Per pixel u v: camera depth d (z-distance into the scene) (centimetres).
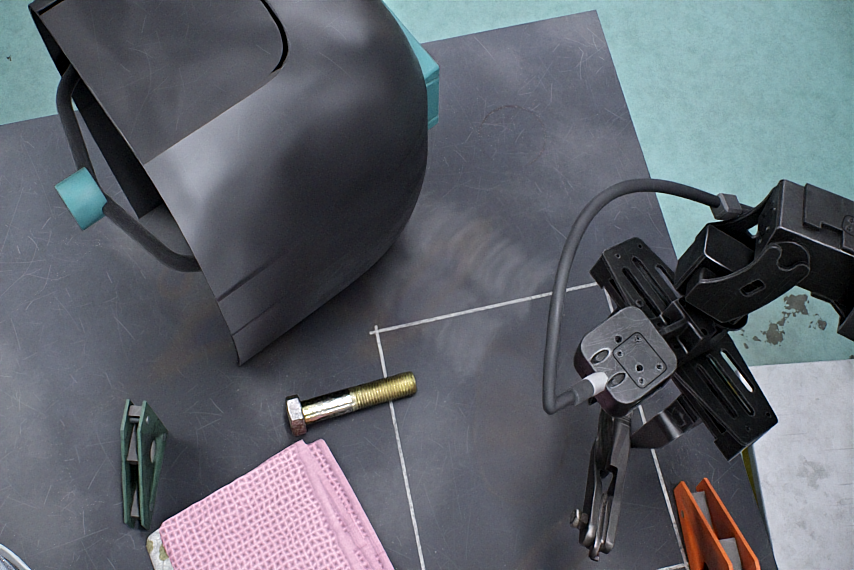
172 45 68.8
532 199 98.5
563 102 102.7
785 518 100.3
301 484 85.2
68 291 94.8
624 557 85.7
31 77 206.9
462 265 95.8
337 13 71.6
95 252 96.4
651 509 87.2
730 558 78.4
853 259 58.9
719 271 63.3
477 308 94.2
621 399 59.9
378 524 86.7
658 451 89.1
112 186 99.0
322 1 71.7
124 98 67.2
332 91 69.4
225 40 69.0
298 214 72.7
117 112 66.8
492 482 88.1
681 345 64.7
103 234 97.1
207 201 67.2
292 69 68.4
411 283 95.1
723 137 201.5
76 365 92.1
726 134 201.8
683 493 84.8
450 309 94.2
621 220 97.6
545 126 101.6
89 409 90.5
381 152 74.7
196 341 93.0
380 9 75.0
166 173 65.8
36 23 75.9
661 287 70.4
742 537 77.7
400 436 89.6
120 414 90.4
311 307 87.8
